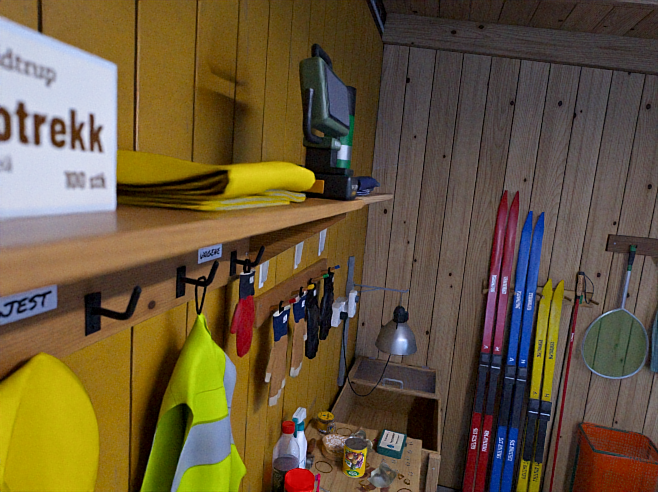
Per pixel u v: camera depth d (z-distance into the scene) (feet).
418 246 8.644
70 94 0.883
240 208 1.350
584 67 7.550
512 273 8.265
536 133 7.865
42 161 0.834
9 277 0.539
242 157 3.073
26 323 1.487
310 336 4.736
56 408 1.505
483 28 7.707
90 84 0.932
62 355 1.652
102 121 0.979
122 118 1.904
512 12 7.084
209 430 2.400
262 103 3.294
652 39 7.107
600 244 7.830
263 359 3.947
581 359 8.150
